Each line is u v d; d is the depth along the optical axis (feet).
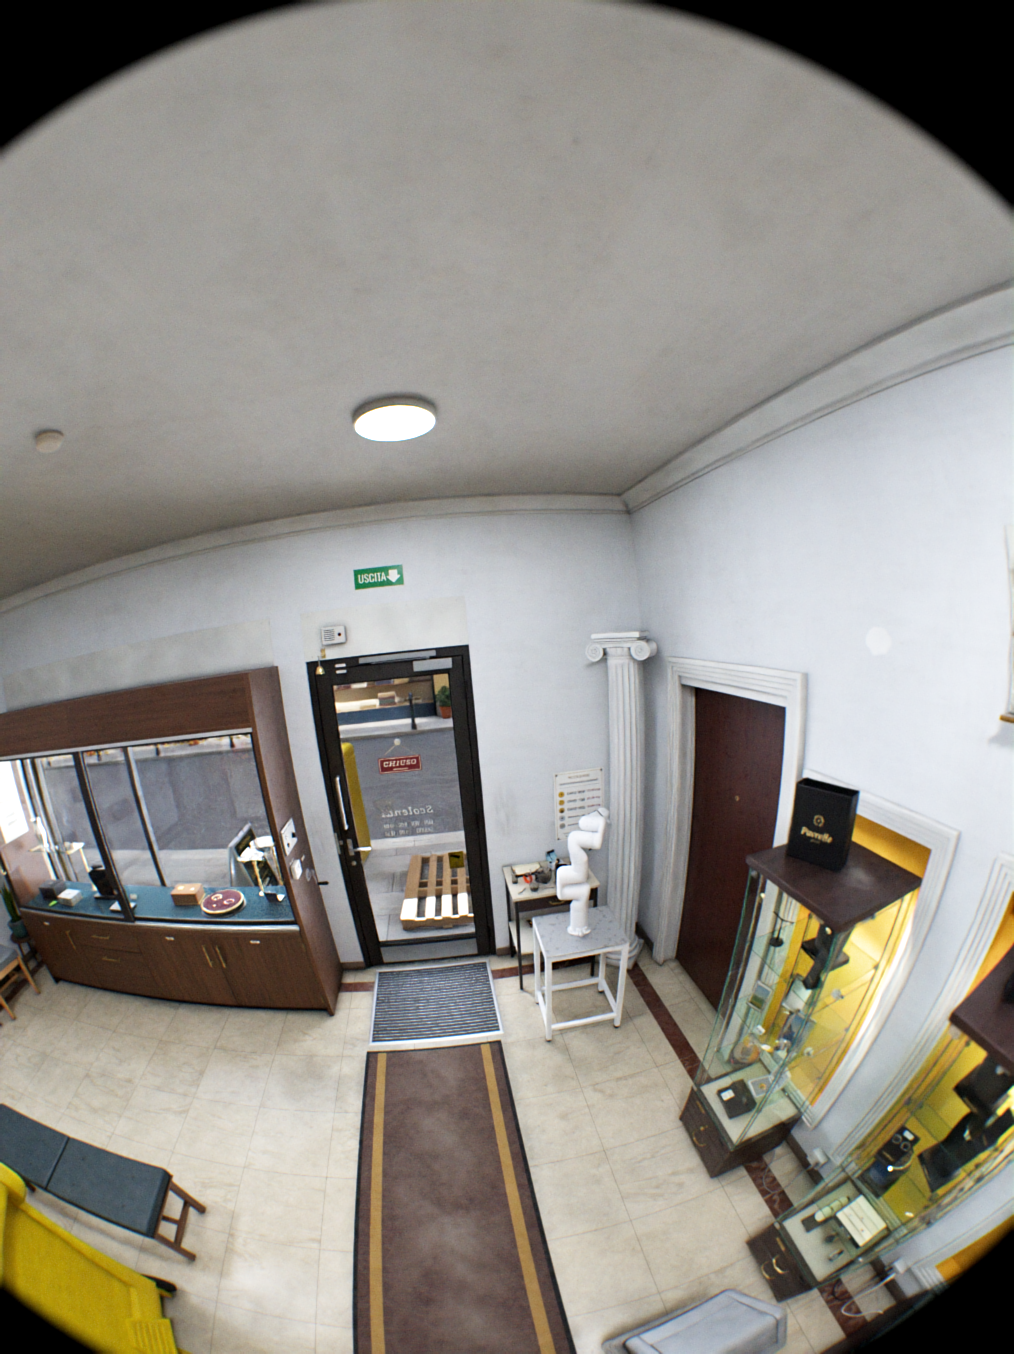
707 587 6.702
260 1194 3.846
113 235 0.918
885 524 3.089
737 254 1.665
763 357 2.997
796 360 2.878
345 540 8.485
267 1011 8.449
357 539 8.507
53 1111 3.859
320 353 3.072
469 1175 4.619
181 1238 2.314
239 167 0.838
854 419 2.992
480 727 9.416
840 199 0.700
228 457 4.814
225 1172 4.113
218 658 8.595
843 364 2.584
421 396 4.215
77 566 7.322
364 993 9.261
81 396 2.382
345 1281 2.488
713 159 0.829
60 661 8.082
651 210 1.435
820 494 3.885
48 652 7.995
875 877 3.078
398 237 1.779
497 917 10.257
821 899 3.060
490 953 10.577
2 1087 3.634
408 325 2.867
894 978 2.990
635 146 0.890
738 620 6.036
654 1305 1.753
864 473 3.148
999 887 1.903
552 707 9.500
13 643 7.777
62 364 1.837
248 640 8.608
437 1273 2.781
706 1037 6.766
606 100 0.561
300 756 9.134
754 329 2.570
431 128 0.846
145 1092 5.369
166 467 4.529
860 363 2.425
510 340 3.216
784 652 5.125
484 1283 2.596
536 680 9.367
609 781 9.930
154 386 2.765
